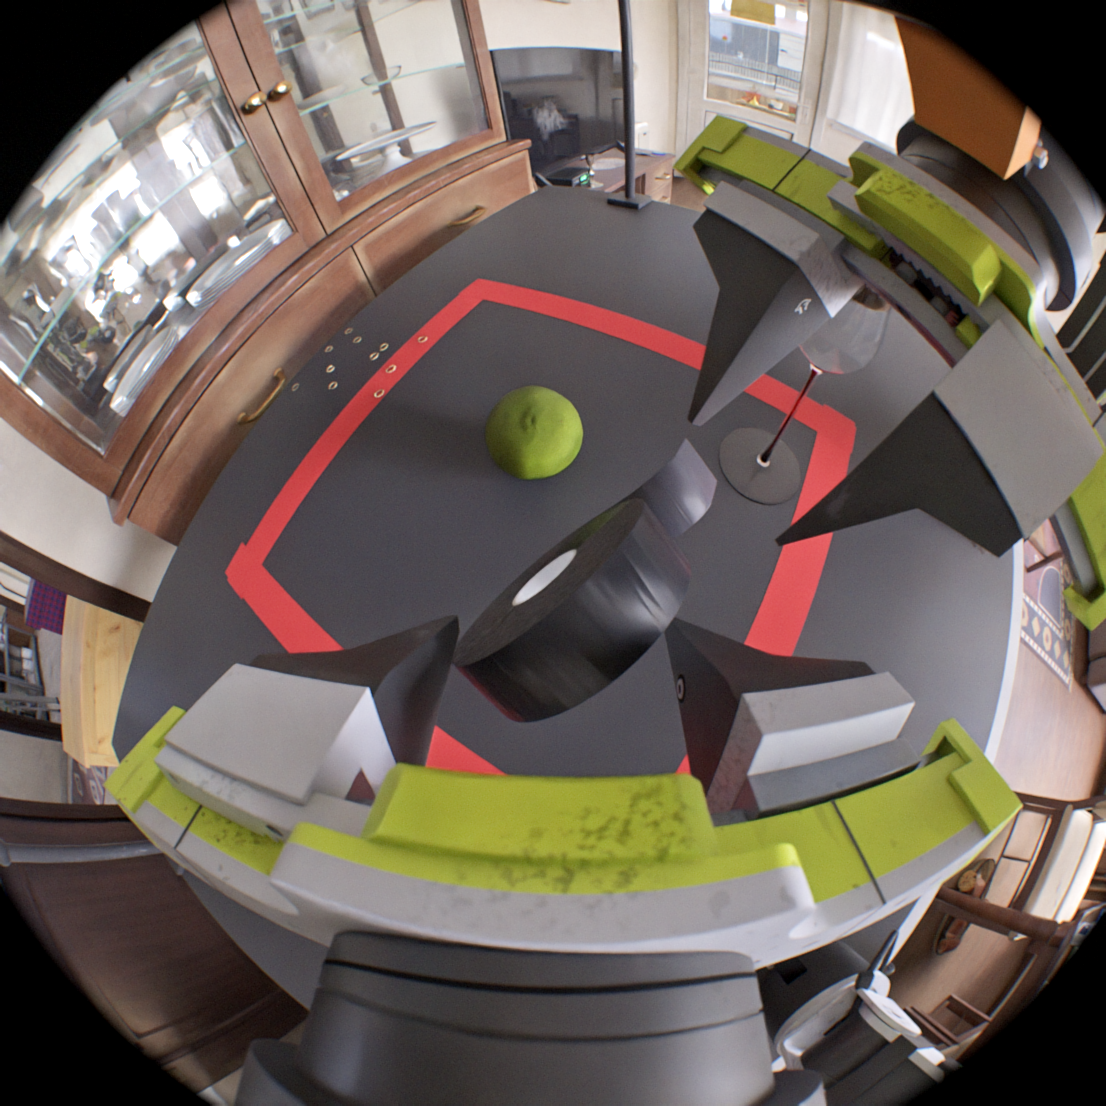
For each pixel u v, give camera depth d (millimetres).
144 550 635
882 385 333
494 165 591
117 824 489
